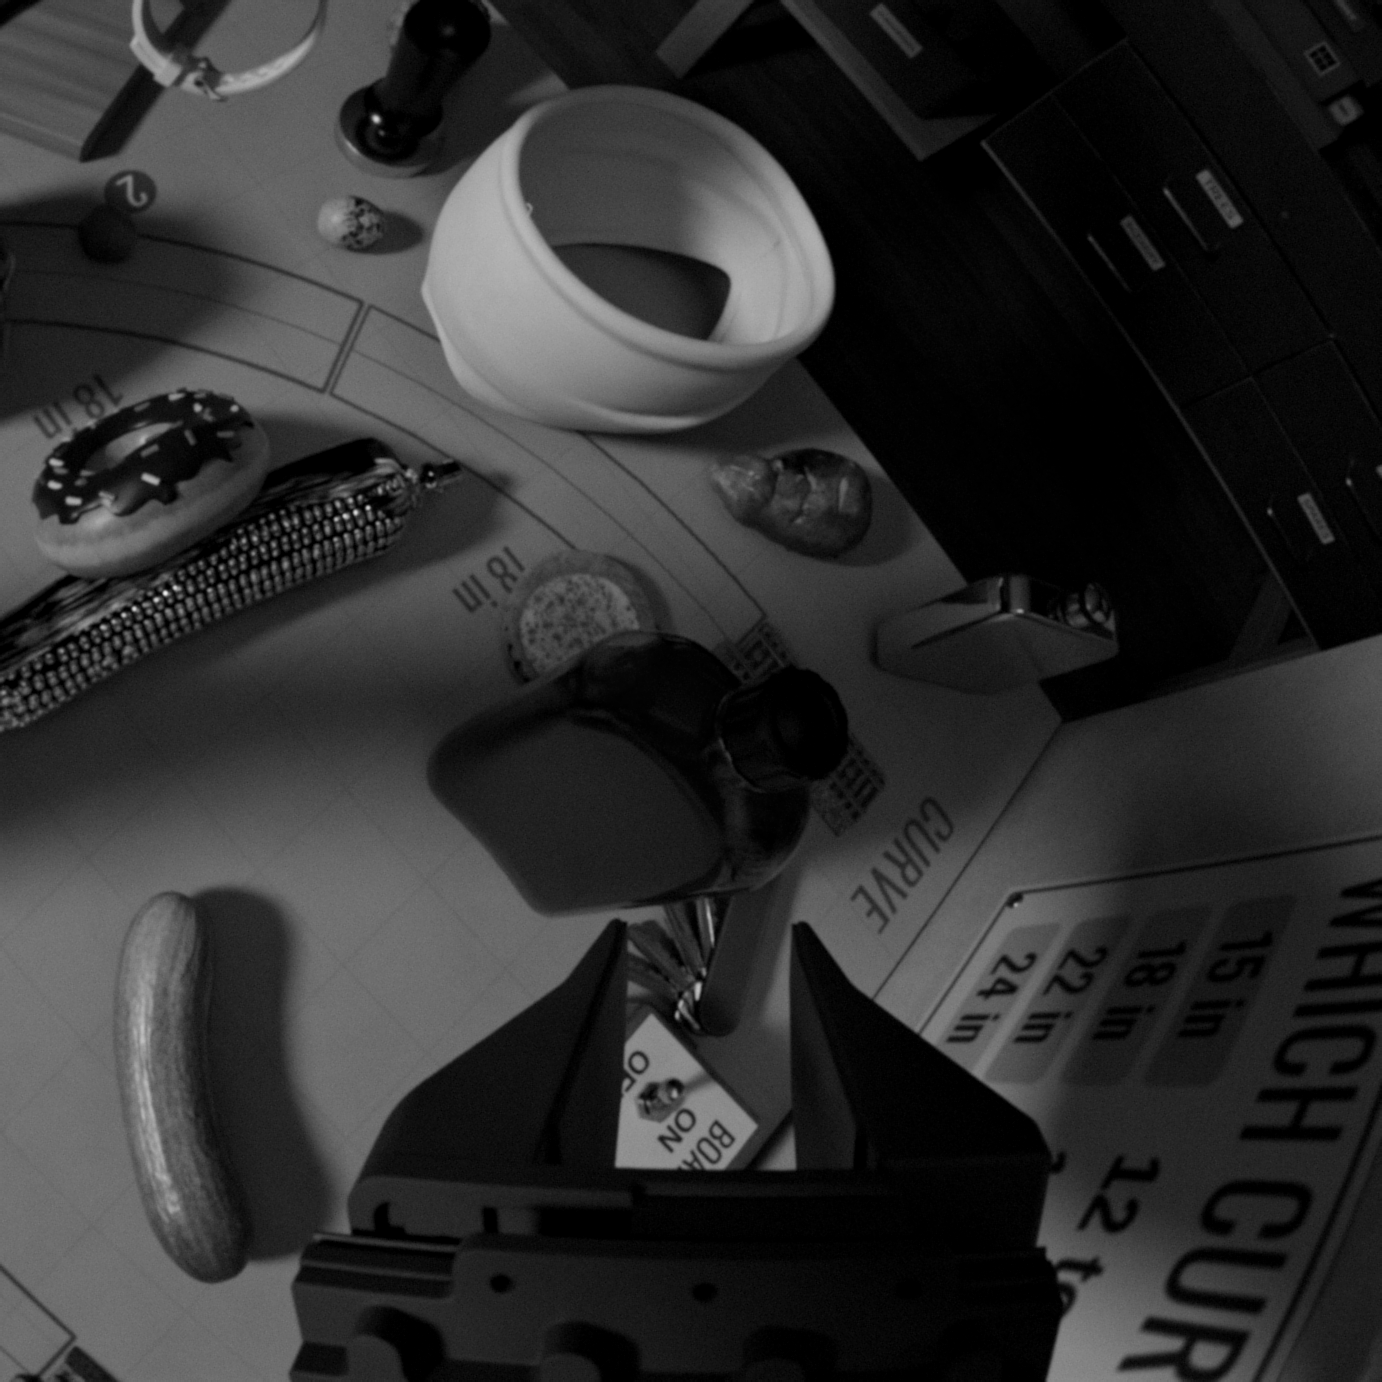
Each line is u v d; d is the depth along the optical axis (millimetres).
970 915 590
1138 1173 357
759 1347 104
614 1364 109
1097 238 1458
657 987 514
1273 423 1468
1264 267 1323
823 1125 155
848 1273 106
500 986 485
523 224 415
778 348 490
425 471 478
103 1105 390
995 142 1451
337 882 457
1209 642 2241
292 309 489
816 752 323
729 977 522
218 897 431
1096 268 1492
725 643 569
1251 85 1160
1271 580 2102
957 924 592
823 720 325
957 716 647
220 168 480
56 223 434
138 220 455
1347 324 1293
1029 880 577
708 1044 529
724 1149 469
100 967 401
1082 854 560
